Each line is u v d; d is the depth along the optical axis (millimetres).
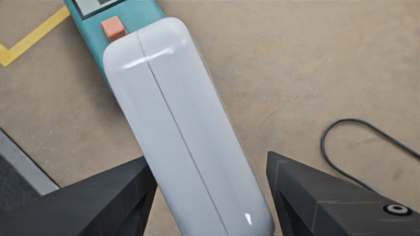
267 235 123
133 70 115
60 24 339
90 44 288
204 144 117
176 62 115
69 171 272
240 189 119
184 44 115
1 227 77
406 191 245
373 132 266
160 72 115
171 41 115
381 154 258
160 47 115
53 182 270
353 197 94
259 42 311
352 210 87
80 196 95
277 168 129
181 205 120
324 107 278
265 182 256
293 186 111
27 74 316
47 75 313
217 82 296
